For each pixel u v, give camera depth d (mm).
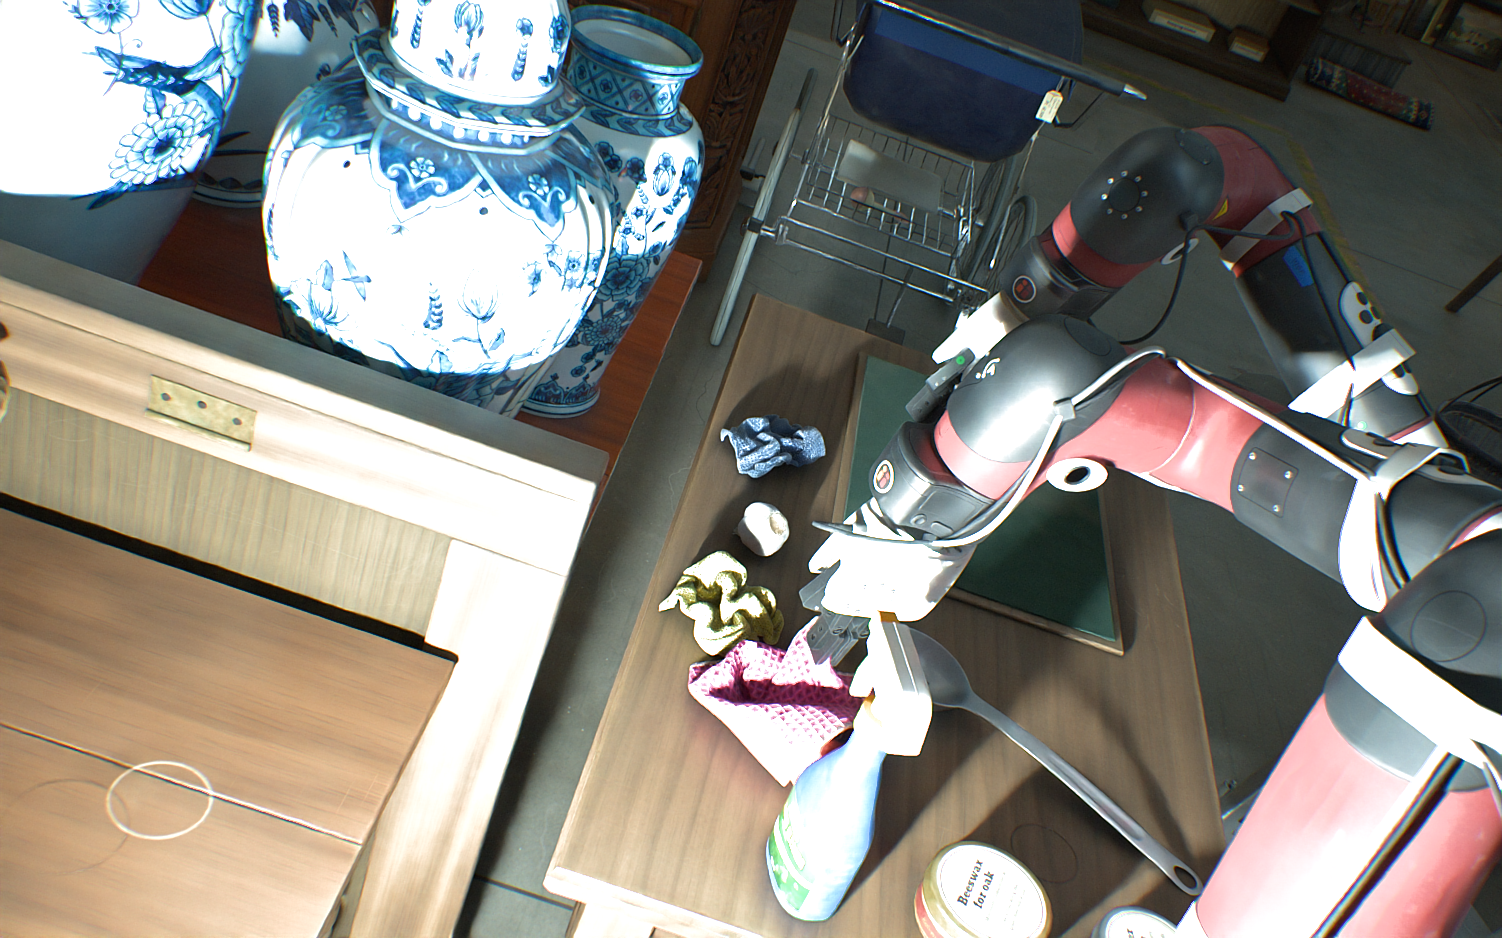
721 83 3008
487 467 1002
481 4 946
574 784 2028
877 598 1088
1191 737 1339
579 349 1335
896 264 3776
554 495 1009
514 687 1116
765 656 1179
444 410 1012
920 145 4548
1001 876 1072
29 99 996
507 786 1988
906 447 995
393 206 963
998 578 1427
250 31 1113
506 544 1039
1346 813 620
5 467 1079
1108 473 1692
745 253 2800
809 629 1170
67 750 926
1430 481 826
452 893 1264
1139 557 1564
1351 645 651
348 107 997
